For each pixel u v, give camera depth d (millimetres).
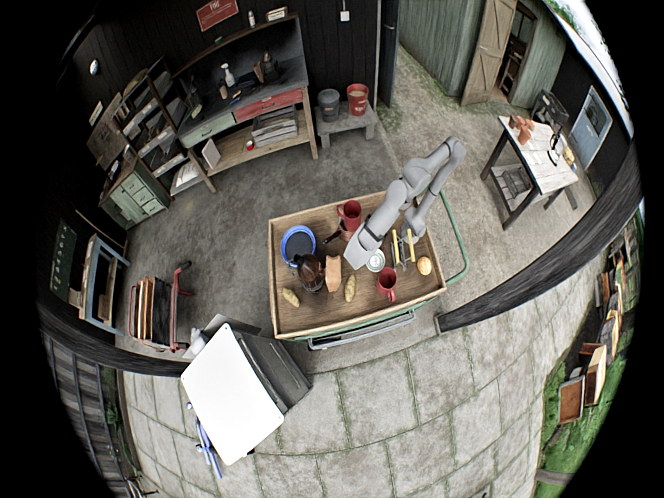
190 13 982
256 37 1490
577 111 1800
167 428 1091
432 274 893
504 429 945
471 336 1414
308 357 1491
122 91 1049
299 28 1544
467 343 1398
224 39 1346
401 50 3538
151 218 2228
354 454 1139
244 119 1635
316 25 1562
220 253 1905
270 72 1510
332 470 1083
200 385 662
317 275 795
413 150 2260
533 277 498
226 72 1568
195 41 1243
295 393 961
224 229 2016
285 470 1079
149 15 682
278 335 794
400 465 1049
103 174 1540
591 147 1562
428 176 522
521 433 835
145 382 1277
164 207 2172
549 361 1055
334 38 1710
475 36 1827
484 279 1594
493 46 1773
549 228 1687
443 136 2352
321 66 1949
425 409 1232
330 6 1420
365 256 623
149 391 1240
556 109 1792
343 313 861
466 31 1796
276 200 2102
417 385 1326
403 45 3630
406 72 3072
